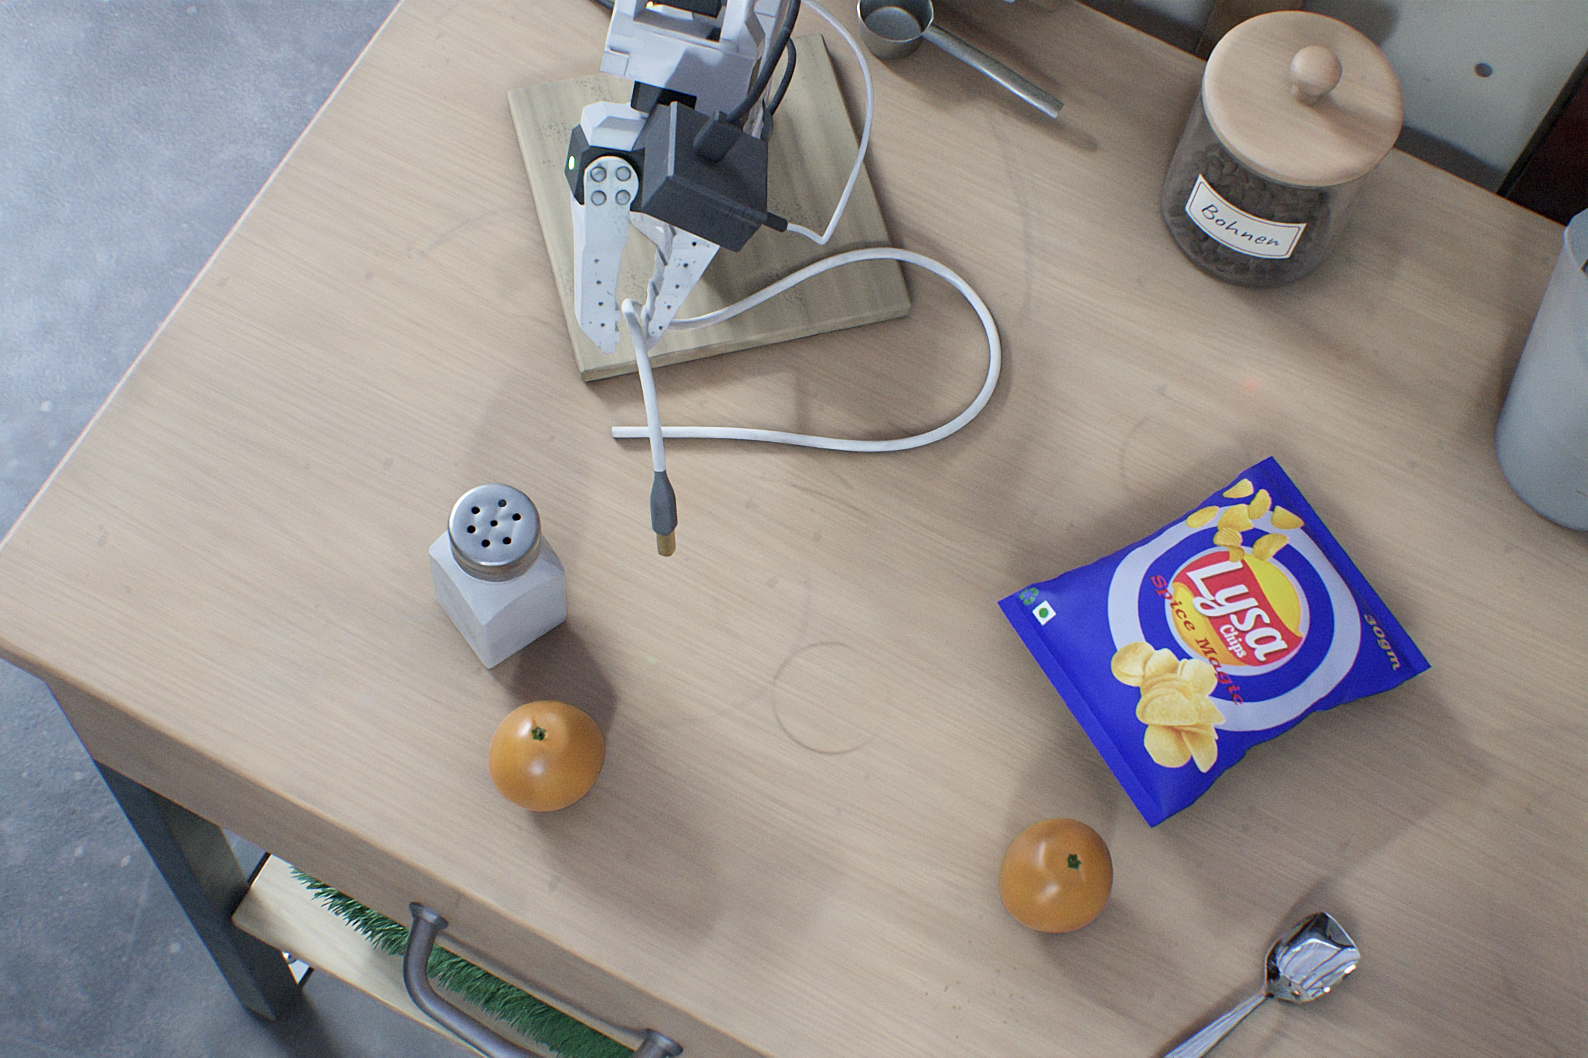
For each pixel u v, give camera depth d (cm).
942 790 107.6
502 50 122.5
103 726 113.4
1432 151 128.6
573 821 105.7
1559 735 110.9
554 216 117.3
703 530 112.1
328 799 105.3
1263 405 117.1
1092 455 115.2
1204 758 105.3
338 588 109.5
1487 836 108.5
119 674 107.0
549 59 122.5
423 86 121.3
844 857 105.9
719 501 112.8
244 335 114.6
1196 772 105.2
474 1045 110.4
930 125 122.5
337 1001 187.1
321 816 105.2
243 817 115.4
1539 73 119.9
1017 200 121.0
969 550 112.6
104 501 110.5
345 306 115.7
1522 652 112.5
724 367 115.8
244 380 113.6
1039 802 107.6
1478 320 120.0
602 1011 112.9
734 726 108.1
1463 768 109.8
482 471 112.5
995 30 125.3
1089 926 105.4
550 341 115.7
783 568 111.6
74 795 192.5
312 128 119.8
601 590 110.4
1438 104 125.3
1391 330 119.4
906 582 111.7
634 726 107.8
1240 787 108.6
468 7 123.5
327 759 106.1
